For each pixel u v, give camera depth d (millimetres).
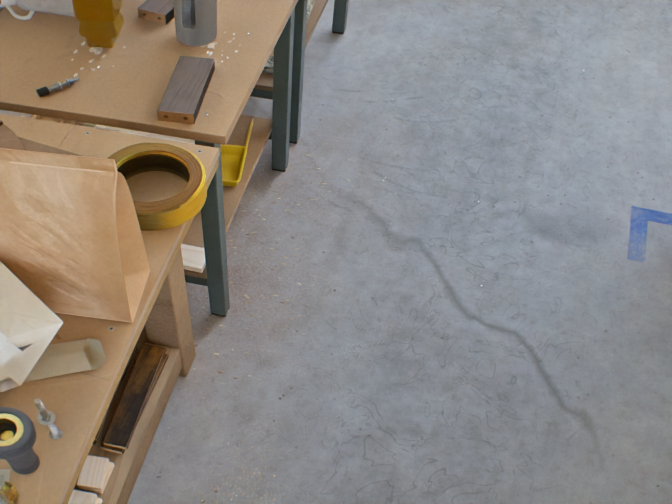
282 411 2119
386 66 2833
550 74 2855
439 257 2403
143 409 1938
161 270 1478
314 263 2373
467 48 2906
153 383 1967
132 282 1423
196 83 1695
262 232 2424
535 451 2085
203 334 2232
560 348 2255
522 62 2881
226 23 1847
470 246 2430
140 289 1442
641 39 2998
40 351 1290
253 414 2111
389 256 2398
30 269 1326
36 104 1687
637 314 2325
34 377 1344
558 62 2893
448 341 2253
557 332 2282
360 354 2220
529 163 2618
